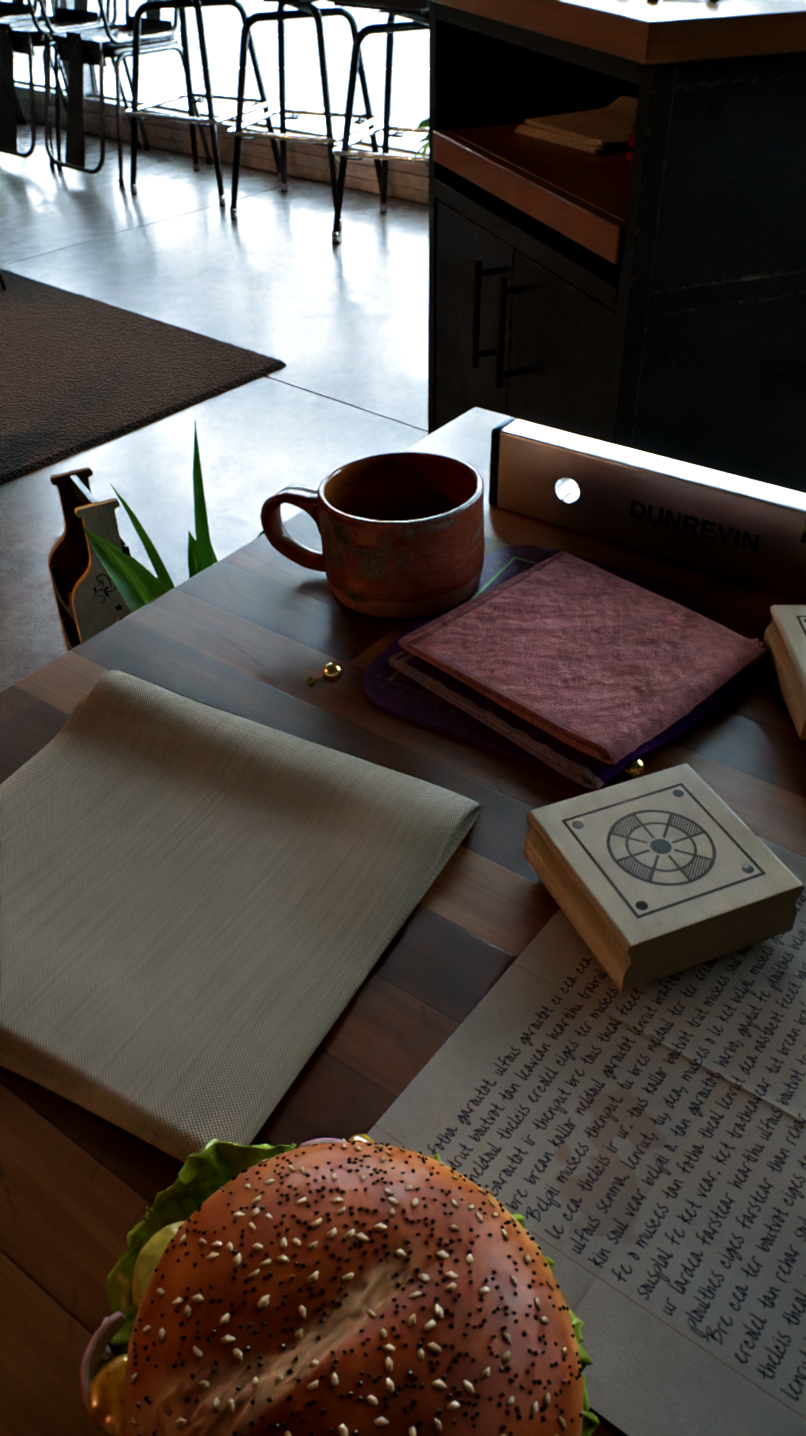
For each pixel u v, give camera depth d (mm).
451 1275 271
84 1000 421
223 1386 251
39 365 2923
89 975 430
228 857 480
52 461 2499
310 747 525
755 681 579
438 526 592
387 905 455
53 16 4779
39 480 2435
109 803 507
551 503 701
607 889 426
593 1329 331
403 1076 400
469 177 1803
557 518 704
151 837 490
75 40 4252
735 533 640
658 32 1247
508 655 568
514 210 1787
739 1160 372
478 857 483
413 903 458
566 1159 373
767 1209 359
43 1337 332
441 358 2105
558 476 688
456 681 564
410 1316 261
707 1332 330
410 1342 257
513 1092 393
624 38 1288
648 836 448
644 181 1372
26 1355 329
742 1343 328
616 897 423
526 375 1787
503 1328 264
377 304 3293
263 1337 257
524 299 1736
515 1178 368
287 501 637
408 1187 288
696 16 1264
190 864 477
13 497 2374
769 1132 380
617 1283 342
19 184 4461
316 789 502
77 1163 375
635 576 655
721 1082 395
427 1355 255
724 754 534
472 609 601
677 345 1525
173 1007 419
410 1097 392
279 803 502
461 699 553
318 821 492
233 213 4002
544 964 437
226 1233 278
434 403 2190
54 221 4035
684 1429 310
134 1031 410
